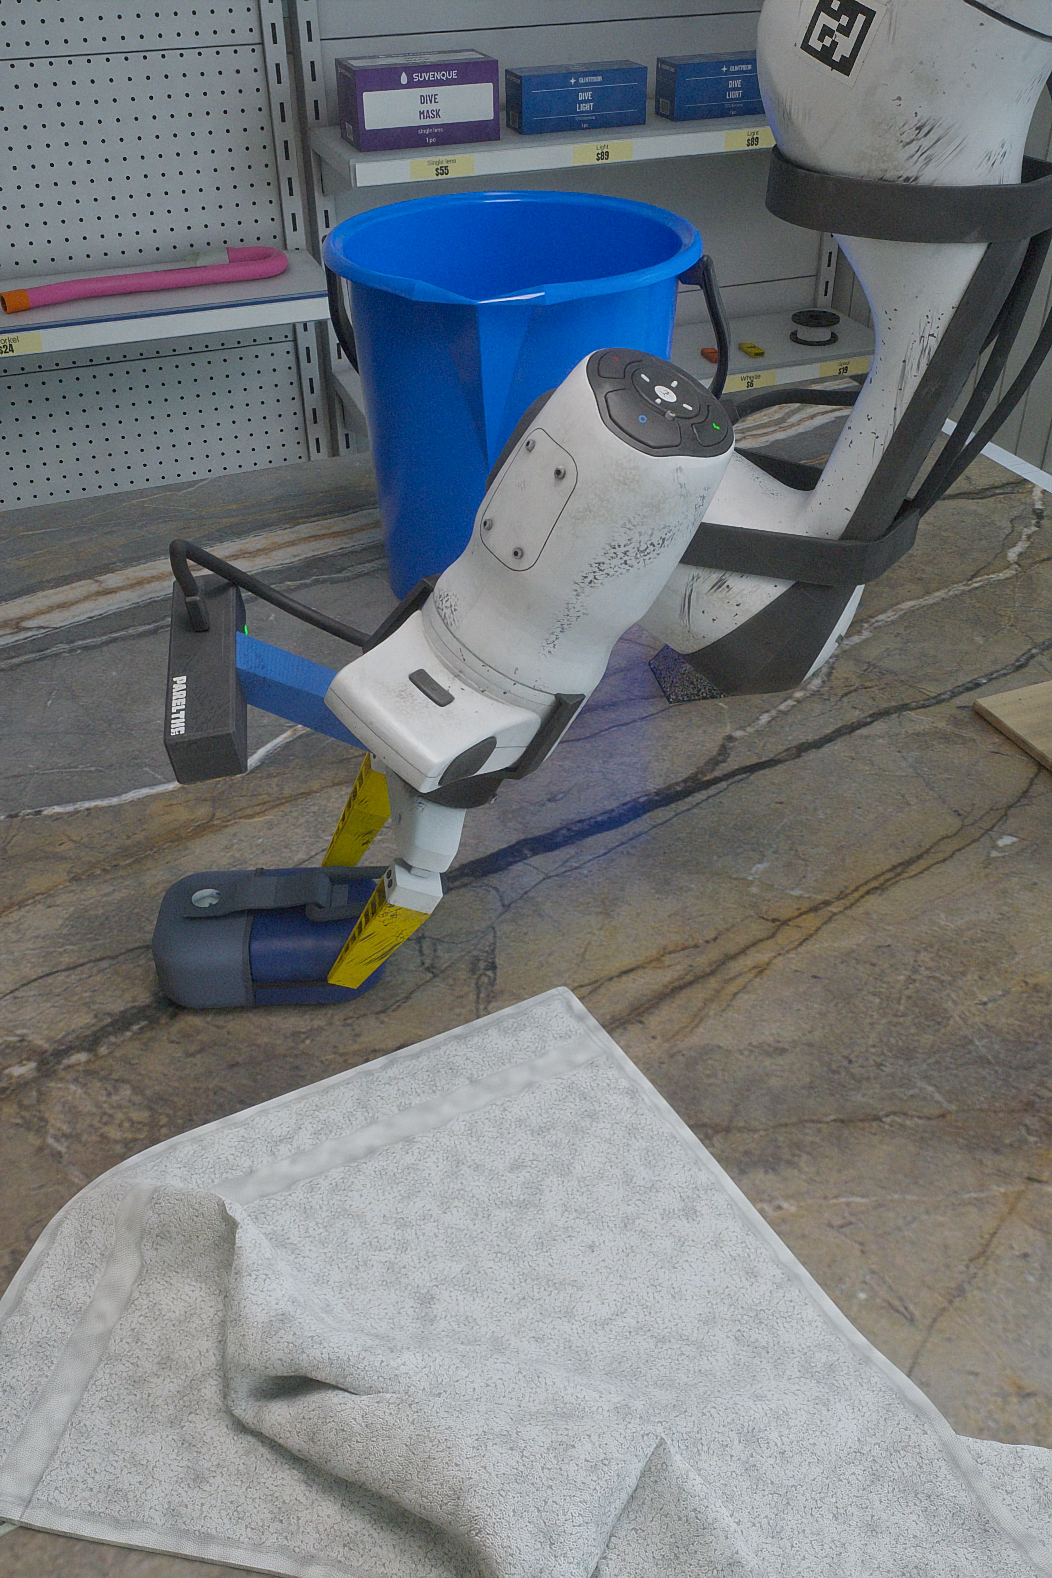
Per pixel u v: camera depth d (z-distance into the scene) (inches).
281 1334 20.85
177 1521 20.24
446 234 42.99
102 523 48.45
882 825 33.79
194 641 24.39
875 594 43.45
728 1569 18.71
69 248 78.47
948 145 19.90
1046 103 74.51
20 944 30.68
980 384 23.83
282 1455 21.02
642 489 21.68
